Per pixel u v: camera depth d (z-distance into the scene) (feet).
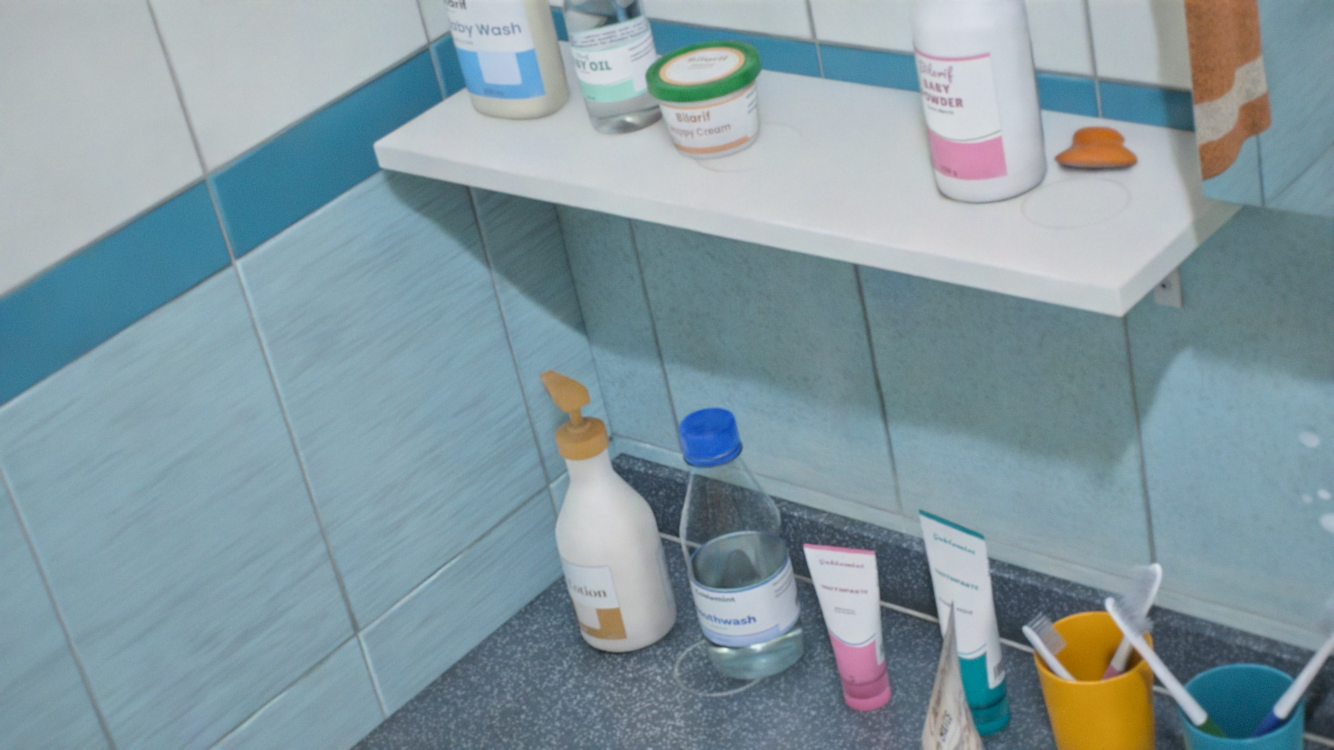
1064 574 5.288
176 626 5.154
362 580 5.544
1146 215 4.200
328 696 5.535
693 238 5.519
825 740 5.285
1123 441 4.966
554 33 5.057
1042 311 4.927
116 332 4.884
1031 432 5.128
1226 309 4.612
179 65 4.870
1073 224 4.224
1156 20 4.374
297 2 5.067
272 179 5.111
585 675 5.665
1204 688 4.732
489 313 5.686
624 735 5.440
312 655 5.471
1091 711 4.807
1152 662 4.615
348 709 5.592
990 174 4.312
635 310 5.794
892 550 5.554
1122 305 4.025
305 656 5.456
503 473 5.832
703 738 5.375
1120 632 4.950
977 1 4.175
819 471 5.654
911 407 5.333
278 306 5.193
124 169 4.819
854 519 5.651
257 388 5.194
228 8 4.935
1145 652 4.609
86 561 4.940
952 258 4.215
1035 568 5.336
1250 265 4.520
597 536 5.552
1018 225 4.261
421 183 5.439
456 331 5.615
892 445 5.439
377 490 5.523
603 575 5.586
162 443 5.029
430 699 5.704
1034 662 5.375
